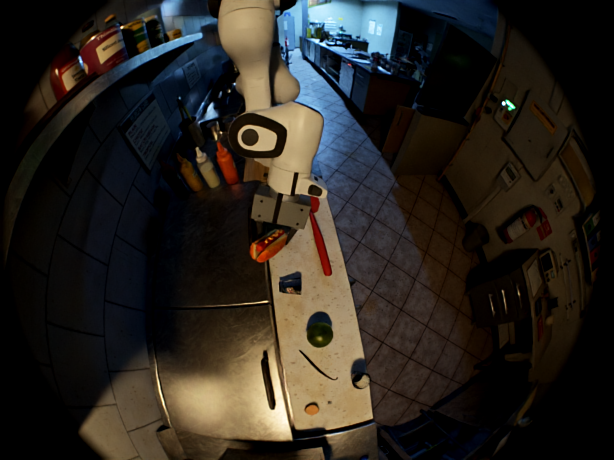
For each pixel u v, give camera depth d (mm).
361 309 1332
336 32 5266
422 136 1444
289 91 448
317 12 4324
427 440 572
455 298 1297
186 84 819
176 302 482
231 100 1164
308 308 523
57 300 132
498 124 851
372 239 1601
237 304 488
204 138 887
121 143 401
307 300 534
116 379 216
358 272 1470
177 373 376
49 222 139
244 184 684
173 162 757
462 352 1041
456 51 598
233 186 682
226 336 444
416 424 772
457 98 1060
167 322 450
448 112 1206
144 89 451
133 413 190
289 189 373
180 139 816
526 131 512
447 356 1056
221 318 467
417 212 1728
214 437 276
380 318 1289
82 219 258
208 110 1095
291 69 3949
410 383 1000
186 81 810
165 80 586
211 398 350
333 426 341
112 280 351
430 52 3776
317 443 308
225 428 301
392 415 873
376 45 4823
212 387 368
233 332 450
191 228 602
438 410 699
